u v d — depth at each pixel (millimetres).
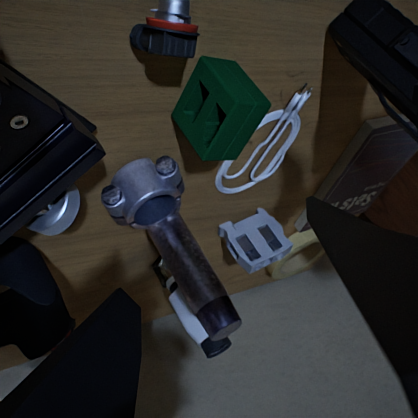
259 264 520
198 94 343
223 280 682
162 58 316
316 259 824
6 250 360
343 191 609
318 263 906
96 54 288
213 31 320
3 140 242
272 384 694
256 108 320
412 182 859
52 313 408
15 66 269
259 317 766
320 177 578
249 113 321
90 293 514
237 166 464
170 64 323
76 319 545
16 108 231
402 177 872
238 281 716
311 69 405
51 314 409
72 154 264
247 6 319
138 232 467
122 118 339
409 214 872
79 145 261
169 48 266
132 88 322
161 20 260
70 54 280
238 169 470
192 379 652
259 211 553
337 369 756
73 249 434
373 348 815
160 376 637
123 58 300
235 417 640
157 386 627
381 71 340
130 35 283
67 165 268
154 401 612
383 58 341
